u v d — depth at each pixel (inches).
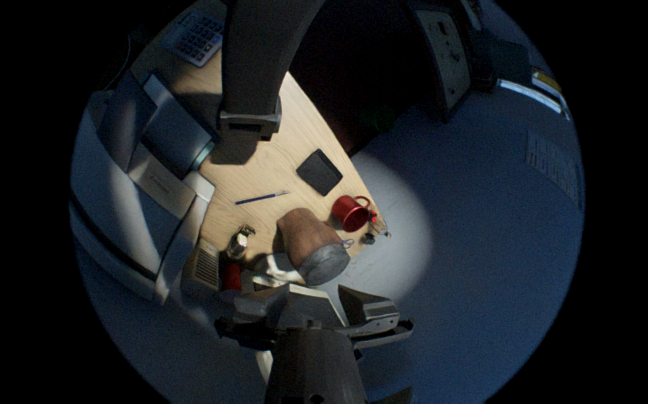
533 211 9.80
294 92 10.39
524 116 14.45
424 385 7.00
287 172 13.62
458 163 25.08
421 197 26.67
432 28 13.98
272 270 17.86
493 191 17.54
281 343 2.70
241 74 3.04
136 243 3.99
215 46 5.37
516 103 17.14
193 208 6.89
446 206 22.64
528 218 10.38
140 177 3.68
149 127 5.43
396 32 30.44
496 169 18.50
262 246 16.33
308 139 12.96
